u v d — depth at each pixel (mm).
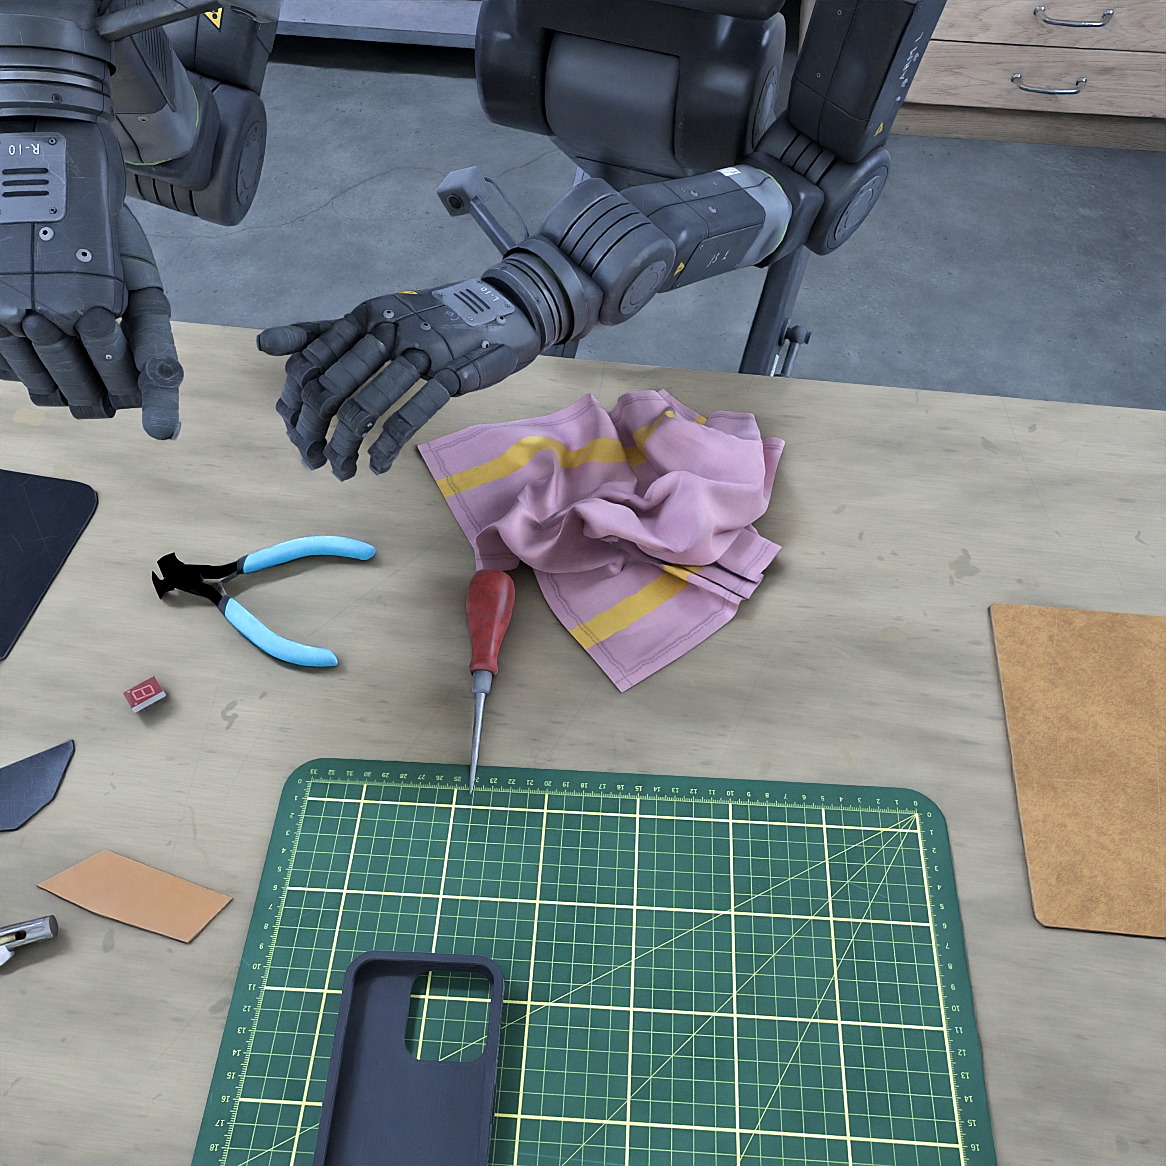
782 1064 511
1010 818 584
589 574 677
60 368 492
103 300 477
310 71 2537
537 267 650
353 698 628
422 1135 491
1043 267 2120
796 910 553
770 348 1264
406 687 632
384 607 665
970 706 624
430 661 642
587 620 657
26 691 631
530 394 771
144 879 564
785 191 833
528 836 576
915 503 711
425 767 600
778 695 628
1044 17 2091
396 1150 487
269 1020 523
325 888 560
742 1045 516
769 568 681
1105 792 591
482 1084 502
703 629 653
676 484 685
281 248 2162
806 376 1948
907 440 744
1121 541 693
